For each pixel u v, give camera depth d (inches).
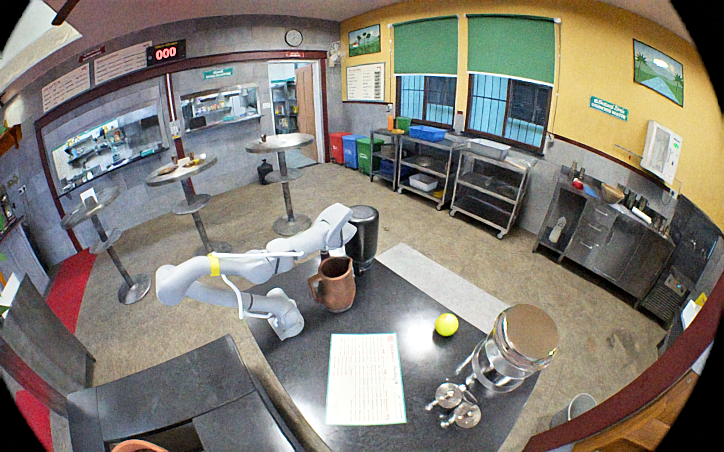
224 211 116.19
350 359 23.32
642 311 33.57
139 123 144.26
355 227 27.81
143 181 99.93
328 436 15.27
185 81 95.02
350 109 167.46
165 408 20.12
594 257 53.79
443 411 16.58
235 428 21.01
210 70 101.77
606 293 49.82
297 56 130.23
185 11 66.61
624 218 41.00
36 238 44.84
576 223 60.61
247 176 147.12
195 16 77.28
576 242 60.05
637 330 29.14
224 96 121.06
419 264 53.59
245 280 72.27
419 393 19.02
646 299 31.65
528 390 15.97
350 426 16.28
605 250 50.17
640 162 37.12
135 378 22.52
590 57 40.34
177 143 106.47
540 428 23.51
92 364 28.95
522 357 12.65
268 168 142.54
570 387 28.80
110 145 71.05
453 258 80.29
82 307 45.25
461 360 21.80
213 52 97.40
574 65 48.35
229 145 130.38
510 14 57.27
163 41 74.03
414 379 20.59
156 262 76.77
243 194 135.15
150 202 107.07
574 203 69.76
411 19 97.57
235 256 18.58
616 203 46.92
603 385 23.11
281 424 30.01
